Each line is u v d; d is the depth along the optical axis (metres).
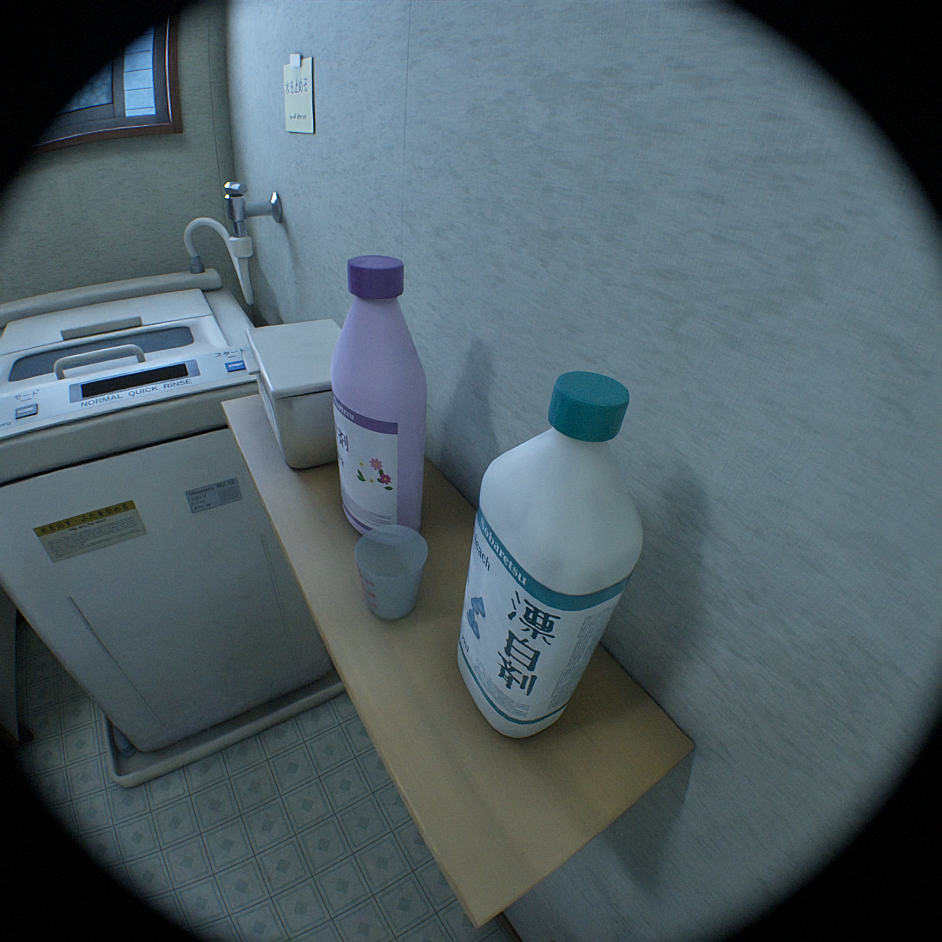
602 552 0.194
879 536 0.181
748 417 0.220
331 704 1.248
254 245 1.017
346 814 1.034
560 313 0.307
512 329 0.352
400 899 0.904
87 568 0.704
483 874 0.235
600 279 0.272
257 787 1.056
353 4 0.404
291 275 0.819
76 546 0.674
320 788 1.074
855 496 0.187
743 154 0.185
